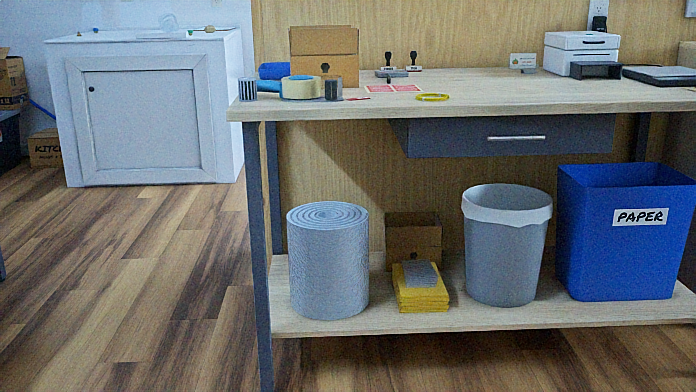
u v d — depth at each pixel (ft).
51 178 13.812
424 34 7.472
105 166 13.071
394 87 6.195
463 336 7.369
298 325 6.379
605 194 6.291
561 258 7.099
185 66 12.415
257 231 5.759
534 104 5.294
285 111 5.220
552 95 5.656
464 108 5.278
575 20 7.497
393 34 7.457
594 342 7.203
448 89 6.066
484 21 7.455
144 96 12.647
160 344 7.301
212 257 9.635
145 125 12.835
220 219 11.209
